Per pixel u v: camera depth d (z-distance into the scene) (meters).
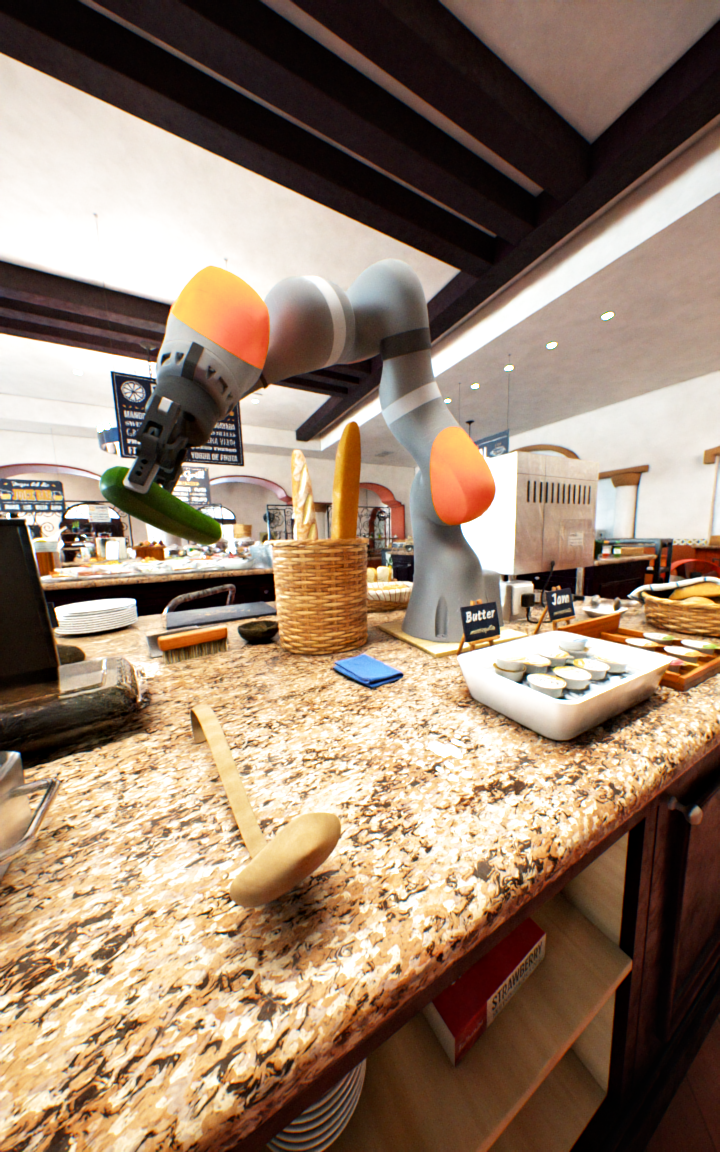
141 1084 0.163
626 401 6.203
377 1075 0.457
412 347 0.683
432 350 5.098
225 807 0.330
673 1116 0.676
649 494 6.025
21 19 1.676
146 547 3.724
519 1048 0.478
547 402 6.237
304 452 9.376
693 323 3.949
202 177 2.635
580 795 0.333
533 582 3.552
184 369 0.415
